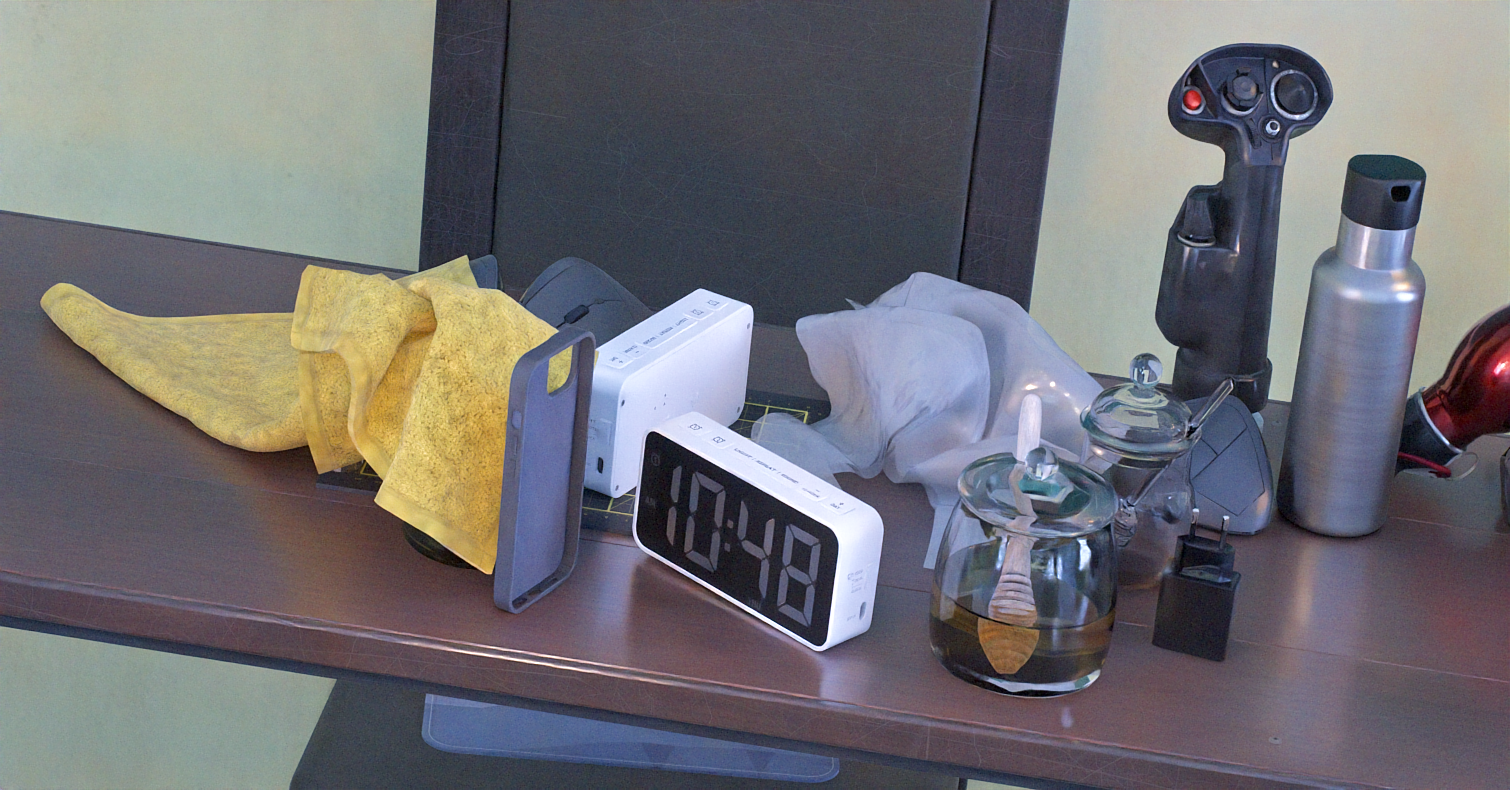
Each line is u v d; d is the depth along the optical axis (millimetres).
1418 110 3232
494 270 2551
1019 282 3171
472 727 3001
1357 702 2269
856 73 3119
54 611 2244
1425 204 3260
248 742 3593
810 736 2211
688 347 2426
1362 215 2389
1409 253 2405
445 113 3181
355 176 3374
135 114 3380
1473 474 2563
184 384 2458
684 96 3145
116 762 3619
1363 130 3244
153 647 2277
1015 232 3155
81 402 2451
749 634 2269
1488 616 2384
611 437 2376
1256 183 2491
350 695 3031
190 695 3583
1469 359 2494
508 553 2238
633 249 3199
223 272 2650
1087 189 3294
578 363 2264
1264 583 2393
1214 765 2188
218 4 3333
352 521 2345
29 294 2587
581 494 2291
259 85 3355
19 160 3409
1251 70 2505
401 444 2247
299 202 3390
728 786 2966
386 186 3374
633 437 2395
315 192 3385
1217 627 2287
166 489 2357
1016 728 2202
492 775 2946
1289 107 2496
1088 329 3339
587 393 2269
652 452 2317
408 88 3339
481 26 3149
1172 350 3337
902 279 3178
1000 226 3155
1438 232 3268
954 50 3102
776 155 3153
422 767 2946
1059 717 2218
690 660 2234
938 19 3094
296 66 3344
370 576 2285
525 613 2264
